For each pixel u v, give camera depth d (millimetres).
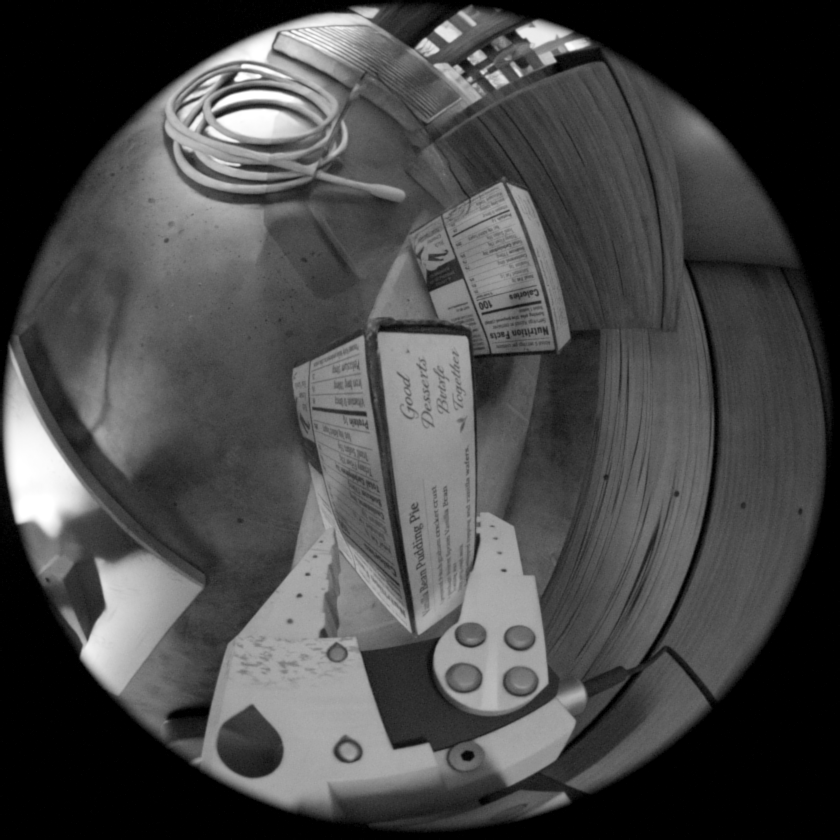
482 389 225
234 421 98
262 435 108
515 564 66
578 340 283
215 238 74
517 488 292
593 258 161
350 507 76
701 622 73
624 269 151
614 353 251
